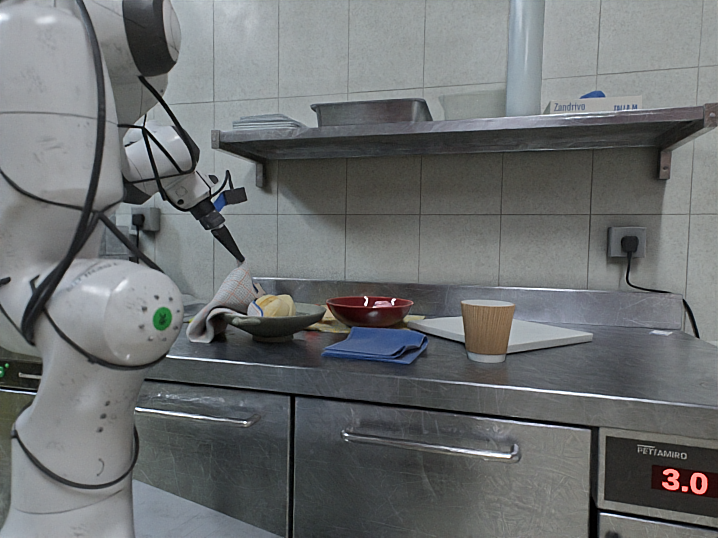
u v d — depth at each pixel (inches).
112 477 19.95
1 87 17.36
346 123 51.95
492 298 57.32
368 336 41.61
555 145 55.61
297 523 34.74
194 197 39.87
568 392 29.22
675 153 53.11
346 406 33.41
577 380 31.71
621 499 29.05
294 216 65.16
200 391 36.44
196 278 69.53
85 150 18.41
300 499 34.61
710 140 52.23
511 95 47.13
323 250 64.26
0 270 18.99
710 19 51.85
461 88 58.74
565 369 34.48
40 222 18.64
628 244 51.84
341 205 63.34
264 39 65.27
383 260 62.15
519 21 46.39
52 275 18.13
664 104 53.21
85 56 18.48
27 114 17.41
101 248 60.45
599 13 54.54
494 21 57.47
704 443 27.82
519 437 30.46
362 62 61.85
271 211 66.02
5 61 17.29
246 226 67.11
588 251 55.78
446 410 32.04
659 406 27.91
